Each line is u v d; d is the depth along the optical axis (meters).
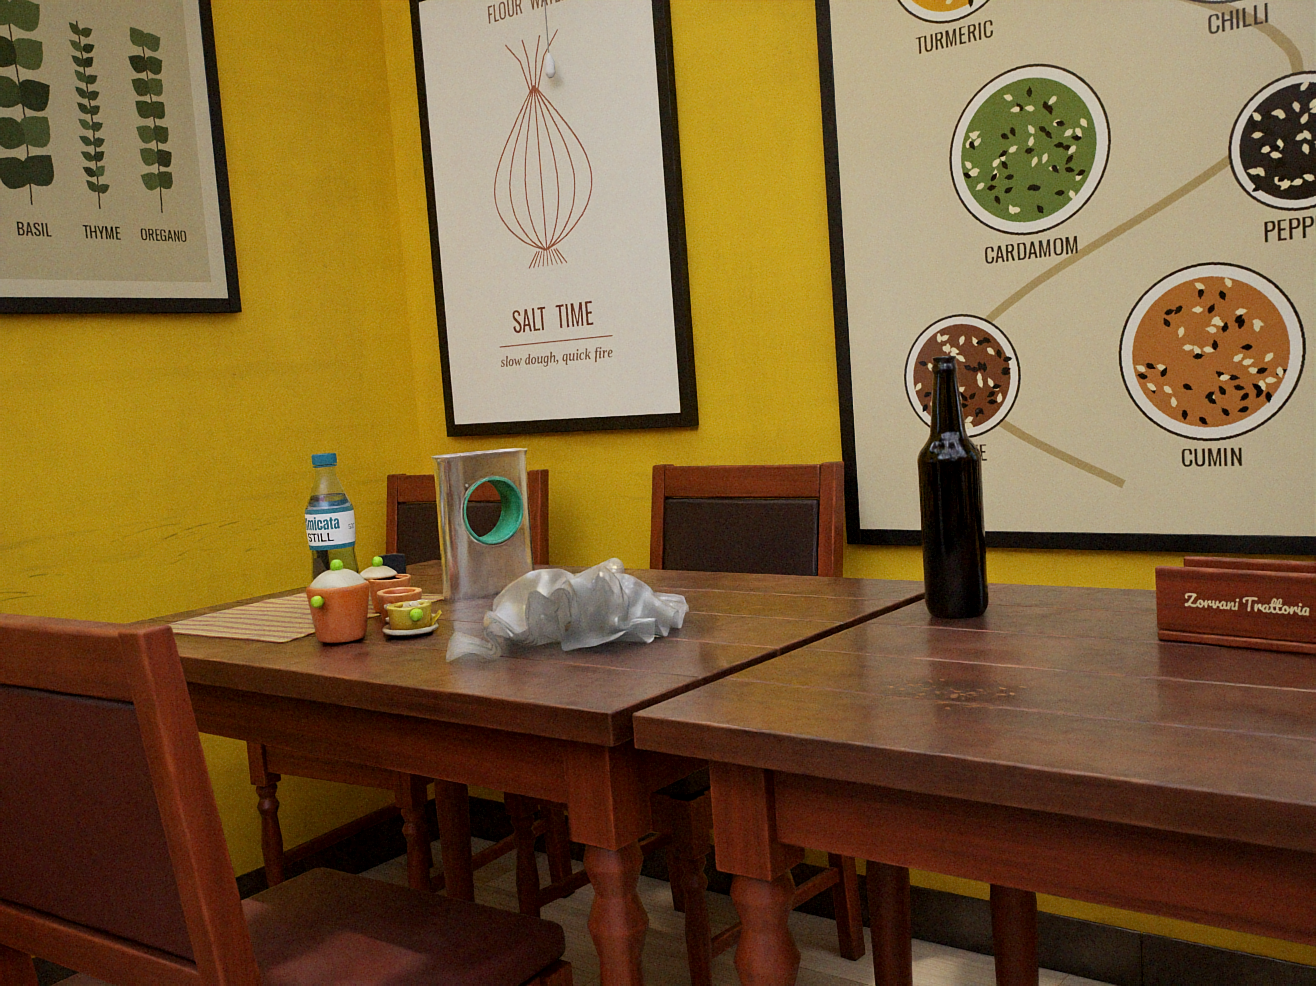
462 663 1.366
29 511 2.297
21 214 2.266
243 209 2.644
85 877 1.156
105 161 2.388
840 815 1.060
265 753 2.468
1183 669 1.124
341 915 1.478
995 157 2.071
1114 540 2.021
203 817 1.037
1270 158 1.826
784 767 1.019
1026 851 0.962
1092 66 1.962
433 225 2.871
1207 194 1.883
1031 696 1.072
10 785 1.194
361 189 2.883
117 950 1.148
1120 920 2.111
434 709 1.261
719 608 1.580
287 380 2.727
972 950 2.276
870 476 2.275
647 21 2.456
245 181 2.648
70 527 2.356
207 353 2.578
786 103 2.317
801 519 2.256
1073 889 0.943
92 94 2.369
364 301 2.889
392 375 2.952
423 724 1.360
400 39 2.901
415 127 2.904
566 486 2.749
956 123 2.104
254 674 1.440
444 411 2.953
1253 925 0.868
